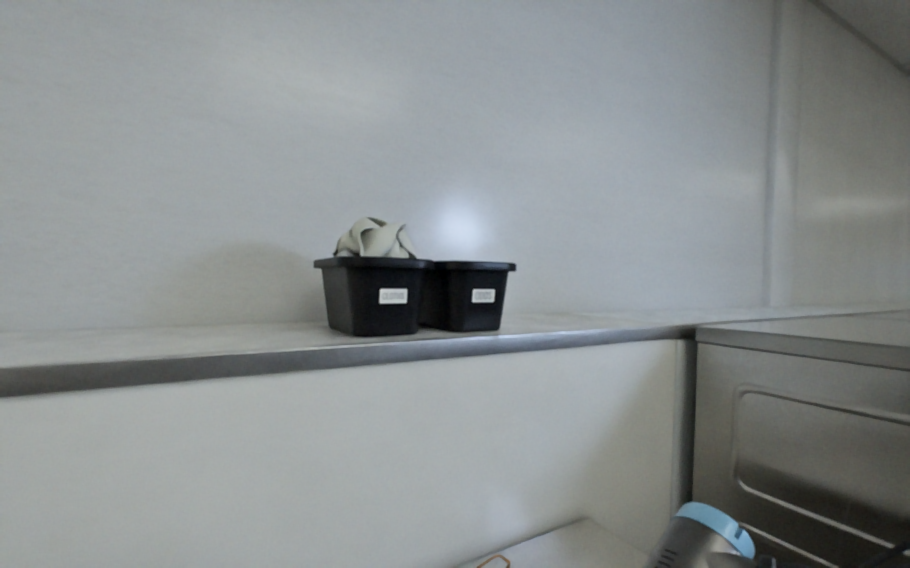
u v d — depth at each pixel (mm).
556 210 1236
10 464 421
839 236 2225
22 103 670
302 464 561
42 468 433
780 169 1814
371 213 960
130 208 743
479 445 702
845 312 1505
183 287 786
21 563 428
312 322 874
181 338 623
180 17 768
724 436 895
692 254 1580
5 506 420
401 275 671
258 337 646
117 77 727
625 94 1364
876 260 2498
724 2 1621
